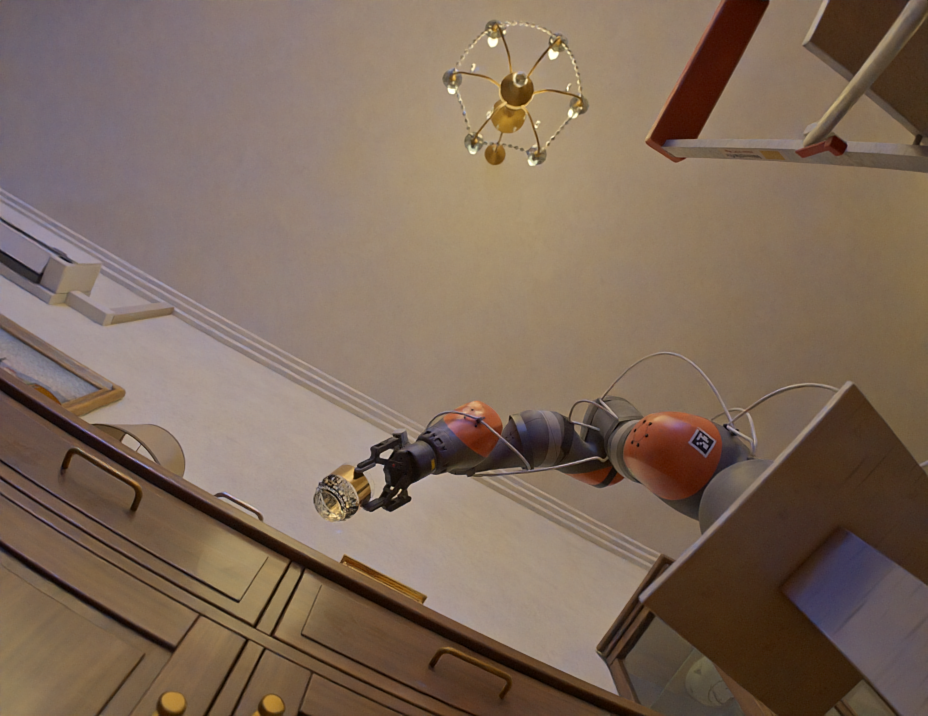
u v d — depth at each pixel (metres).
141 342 2.369
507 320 3.030
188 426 1.938
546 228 2.949
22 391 0.719
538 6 2.762
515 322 3.032
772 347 3.050
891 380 3.080
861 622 0.451
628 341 3.047
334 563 0.770
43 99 2.829
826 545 0.547
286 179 2.911
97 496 0.641
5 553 0.495
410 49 2.802
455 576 1.969
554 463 1.233
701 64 1.085
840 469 0.541
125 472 0.720
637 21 2.770
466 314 3.025
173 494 0.739
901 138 2.849
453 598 1.825
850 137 2.854
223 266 2.986
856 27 0.623
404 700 0.615
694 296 3.005
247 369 2.779
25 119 2.846
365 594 0.761
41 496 0.587
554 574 2.435
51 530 0.552
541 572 2.384
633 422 1.145
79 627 0.469
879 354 3.054
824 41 0.627
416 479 1.070
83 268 2.290
